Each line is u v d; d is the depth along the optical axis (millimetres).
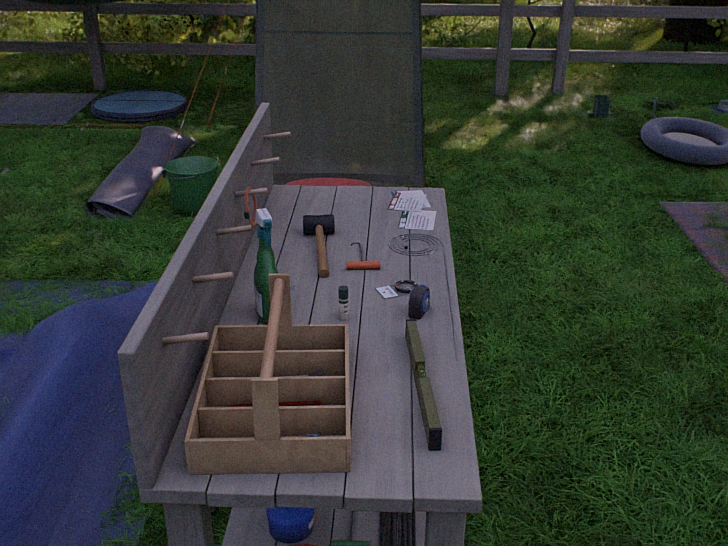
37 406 2675
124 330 3335
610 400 2981
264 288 1902
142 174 4756
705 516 2482
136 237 4210
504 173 5072
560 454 2664
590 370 3165
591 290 3732
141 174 4751
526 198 4687
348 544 1956
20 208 4590
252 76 7210
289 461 1468
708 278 3881
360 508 1437
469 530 2424
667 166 5299
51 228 4275
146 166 4861
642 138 5584
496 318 3543
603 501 2490
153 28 7373
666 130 5774
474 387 3014
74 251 3992
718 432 2811
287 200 2651
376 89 4698
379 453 1531
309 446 1455
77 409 2790
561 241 4225
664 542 2363
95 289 3751
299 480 1464
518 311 3551
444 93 6758
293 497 1436
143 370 1367
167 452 1531
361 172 4891
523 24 9666
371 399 1683
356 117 4772
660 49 8299
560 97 6708
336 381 1629
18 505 2352
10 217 4455
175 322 1562
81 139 5607
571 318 3478
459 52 6779
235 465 1469
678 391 3027
